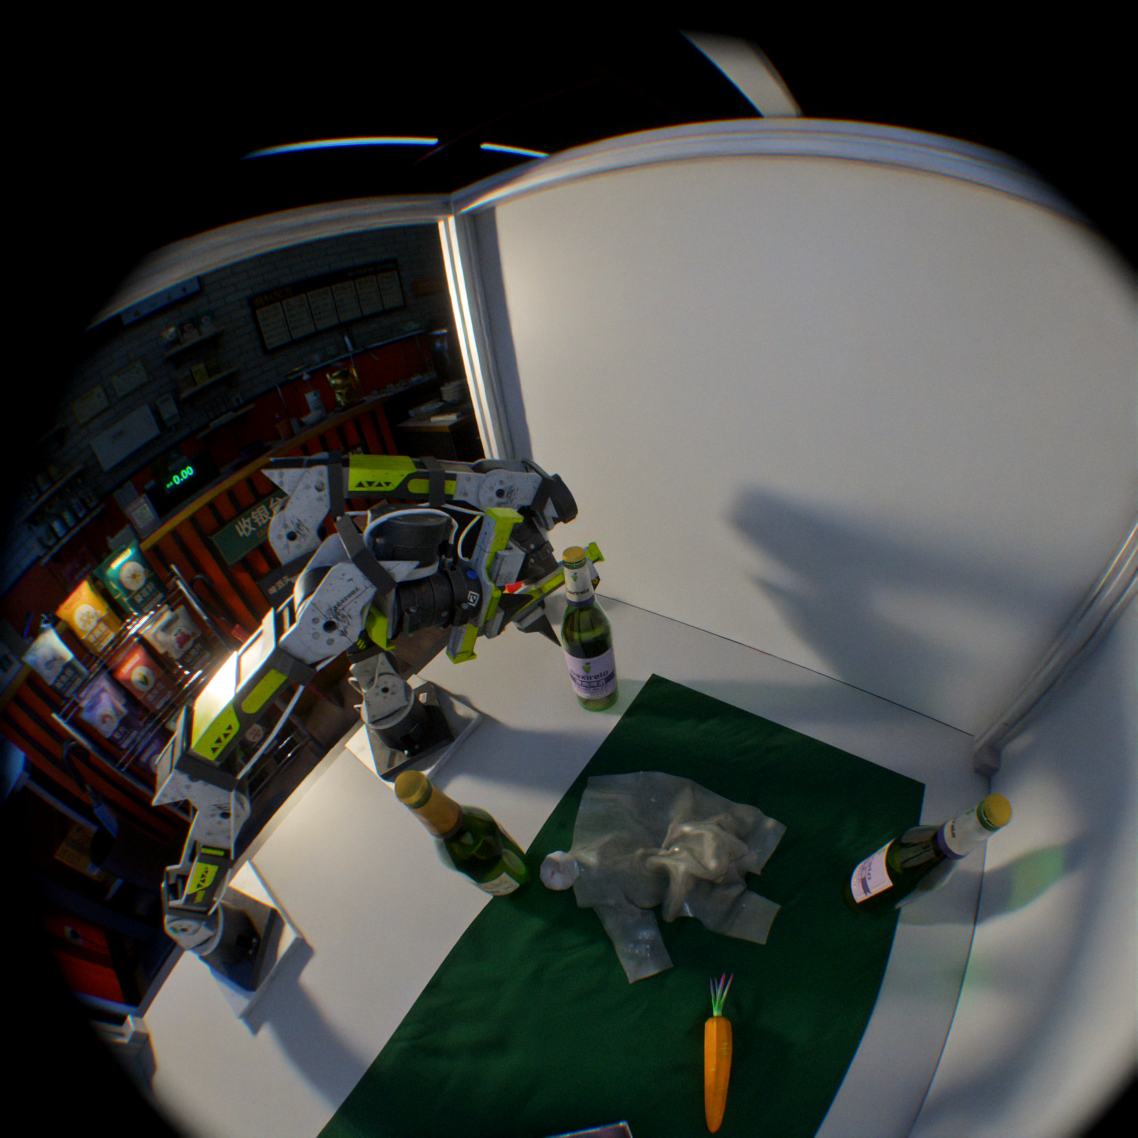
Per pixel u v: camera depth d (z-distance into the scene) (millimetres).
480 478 445
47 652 451
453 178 2170
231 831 300
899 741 621
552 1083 345
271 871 502
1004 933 342
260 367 2006
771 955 437
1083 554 331
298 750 1519
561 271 427
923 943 414
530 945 457
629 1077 350
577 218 358
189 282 1104
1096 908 217
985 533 406
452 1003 405
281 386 2242
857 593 577
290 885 491
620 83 877
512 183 315
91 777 734
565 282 439
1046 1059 167
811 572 598
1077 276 148
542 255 416
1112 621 320
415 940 457
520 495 483
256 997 358
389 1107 301
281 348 2066
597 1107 326
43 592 1078
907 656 596
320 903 478
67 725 526
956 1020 329
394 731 588
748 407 472
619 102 1252
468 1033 381
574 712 697
